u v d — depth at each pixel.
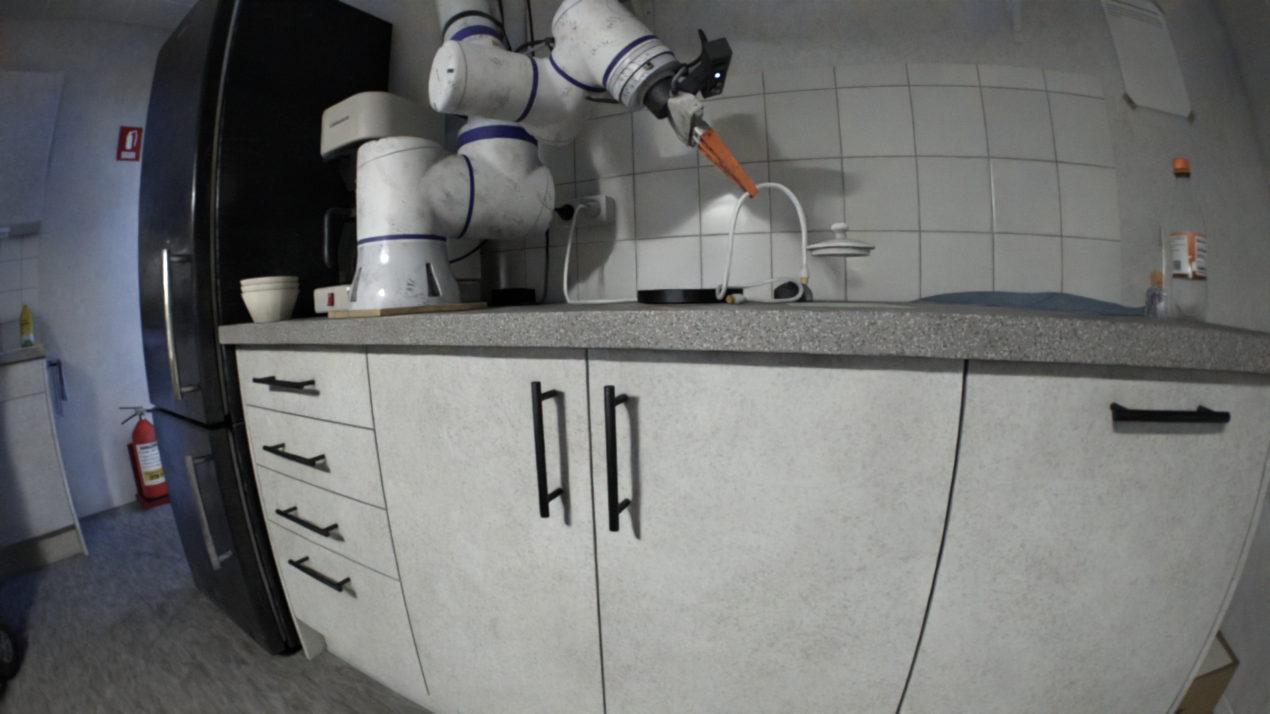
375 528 0.805
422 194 0.750
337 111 0.864
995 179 0.772
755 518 0.522
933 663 0.455
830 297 0.945
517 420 0.632
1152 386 0.327
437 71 0.573
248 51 0.876
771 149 0.945
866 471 0.467
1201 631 0.284
